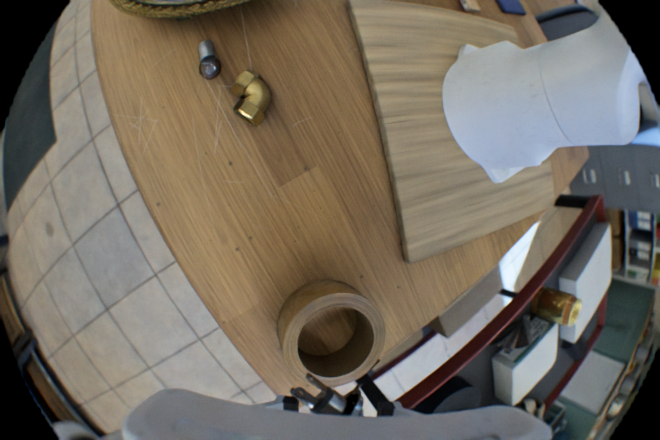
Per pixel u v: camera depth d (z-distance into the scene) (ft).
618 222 4.960
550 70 0.597
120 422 3.111
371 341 0.960
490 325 1.383
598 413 3.325
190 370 3.468
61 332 2.759
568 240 1.520
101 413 2.985
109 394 3.059
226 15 0.834
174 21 0.777
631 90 0.334
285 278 1.000
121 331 3.134
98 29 0.659
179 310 3.380
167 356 3.359
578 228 1.536
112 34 0.694
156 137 0.826
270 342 1.006
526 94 0.720
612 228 5.231
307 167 0.985
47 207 2.604
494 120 0.894
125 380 3.160
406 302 1.149
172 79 0.815
